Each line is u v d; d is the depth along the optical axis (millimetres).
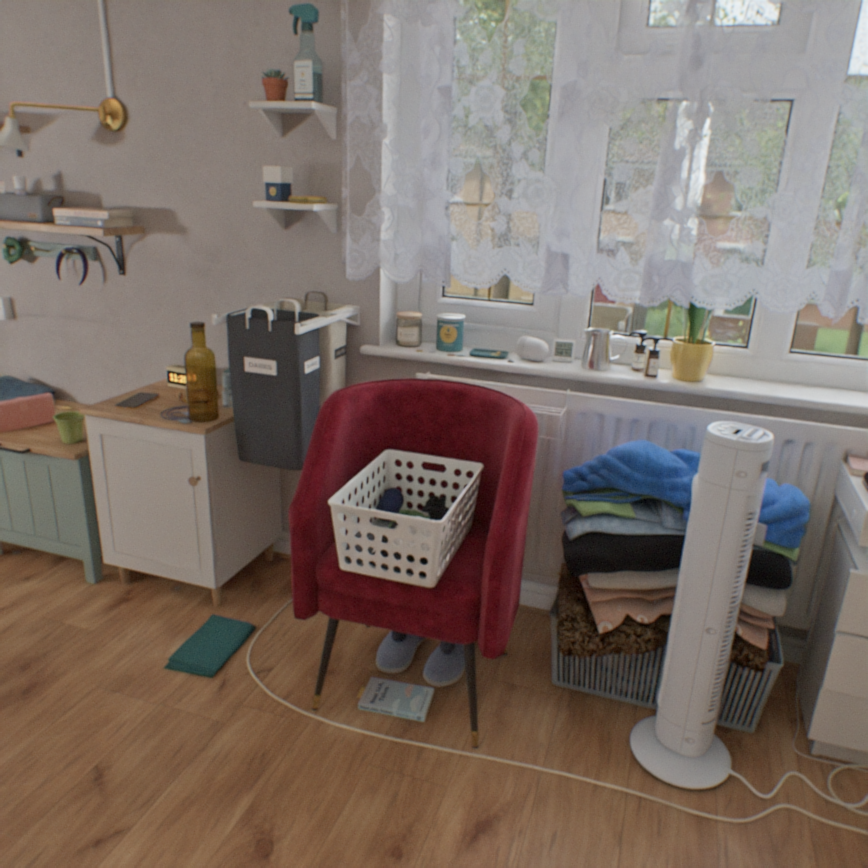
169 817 1551
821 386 2010
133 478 2203
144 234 2420
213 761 1702
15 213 2381
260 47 2101
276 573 2514
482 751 1767
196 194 2312
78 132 2383
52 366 2727
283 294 2321
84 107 2248
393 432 1955
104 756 1703
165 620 2226
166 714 1843
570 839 1539
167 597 2346
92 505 2339
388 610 1704
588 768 1729
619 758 1763
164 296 2470
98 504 2284
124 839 1495
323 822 1554
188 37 2162
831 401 1870
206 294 2414
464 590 1639
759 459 1457
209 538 2178
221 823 1542
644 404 1976
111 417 2150
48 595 2329
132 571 2488
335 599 1736
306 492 1710
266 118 2077
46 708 1846
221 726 1811
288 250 2268
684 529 1747
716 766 1714
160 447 2132
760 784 1704
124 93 2286
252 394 2051
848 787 1706
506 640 1664
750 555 1696
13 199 2366
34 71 2366
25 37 2339
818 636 1894
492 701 1939
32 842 1480
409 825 1556
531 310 2225
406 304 2335
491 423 1870
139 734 1774
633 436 2021
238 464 2254
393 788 1649
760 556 1696
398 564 1612
